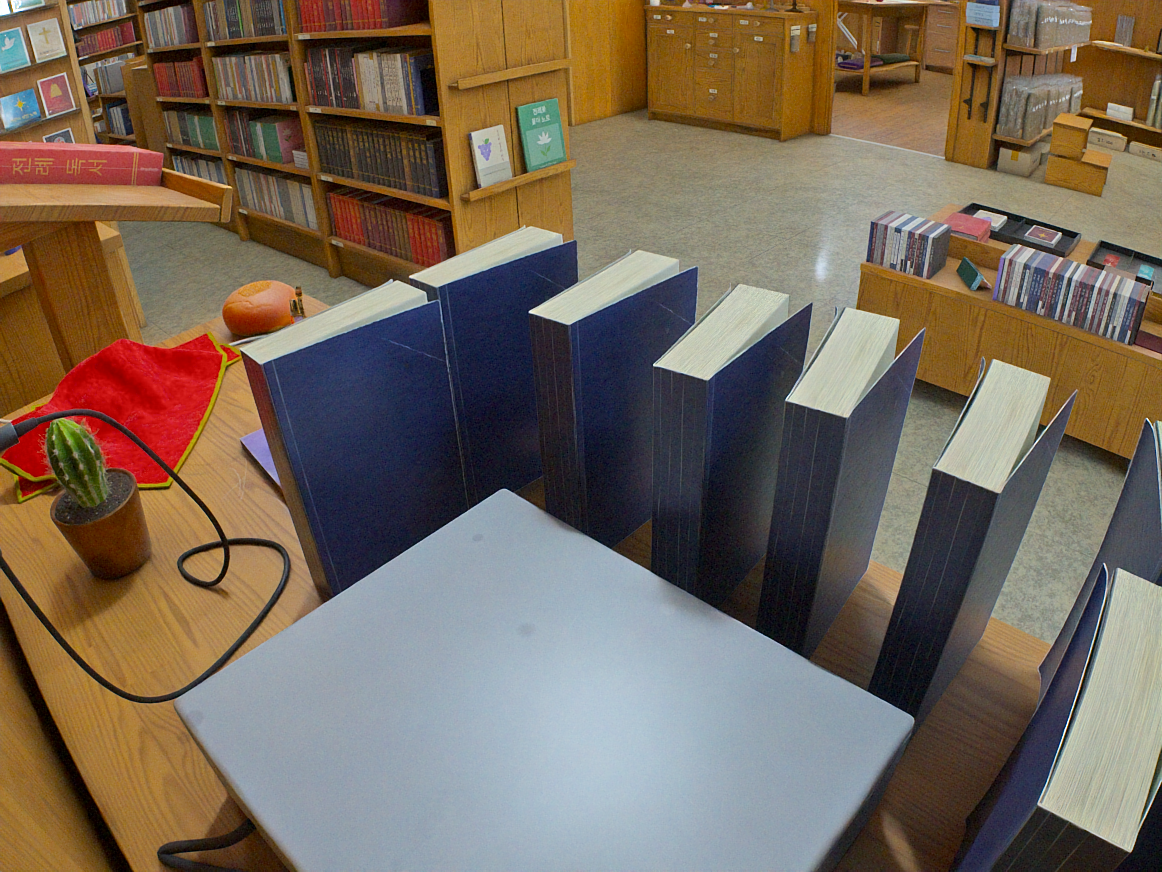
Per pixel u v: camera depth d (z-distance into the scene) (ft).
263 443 2.087
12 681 1.398
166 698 1.348
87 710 1.364
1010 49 13.434
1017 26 12.922
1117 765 0.577
